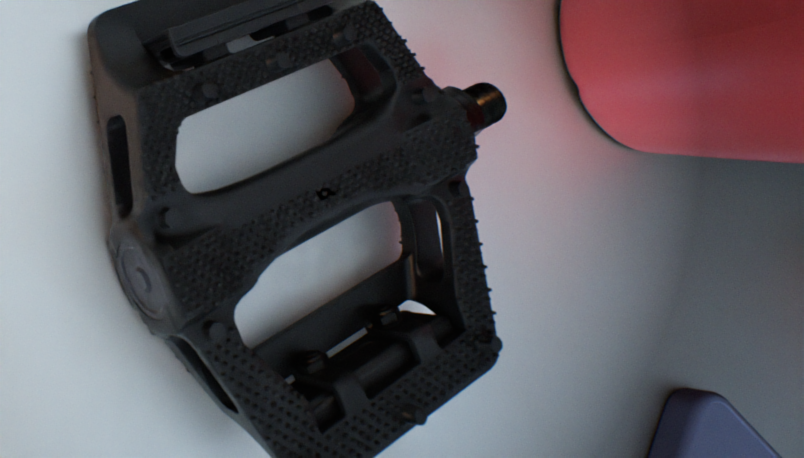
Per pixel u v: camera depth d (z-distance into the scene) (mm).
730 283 298
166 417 192
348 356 208
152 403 191
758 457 274
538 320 253
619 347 268
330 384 189
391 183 204
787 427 301
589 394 259
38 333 181
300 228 189
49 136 188
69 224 188
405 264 221
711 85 232
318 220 192
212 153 208
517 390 245
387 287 218
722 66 227
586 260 267
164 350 194
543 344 253
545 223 261
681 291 286
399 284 220
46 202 186
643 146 273
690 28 231
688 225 293
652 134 262
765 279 308
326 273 219
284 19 195
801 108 218
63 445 180
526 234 256
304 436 181
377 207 231
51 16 193
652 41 242
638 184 284
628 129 267
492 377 241
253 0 191
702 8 228
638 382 269
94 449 183
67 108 191
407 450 223
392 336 206
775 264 312
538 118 266
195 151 206
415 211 222
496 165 254
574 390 256
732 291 298
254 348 199
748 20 217
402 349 203
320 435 184
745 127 234
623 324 270
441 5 253
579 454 253
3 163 182
